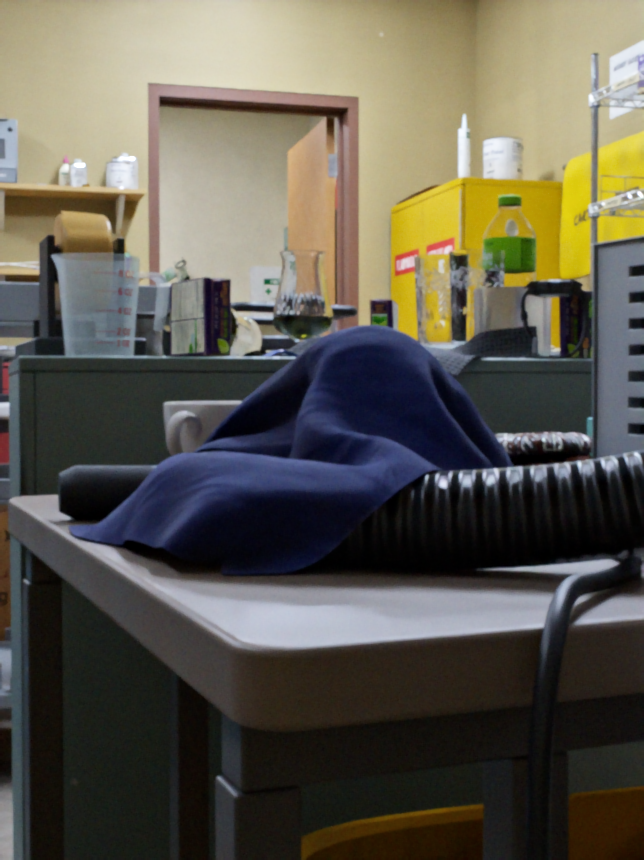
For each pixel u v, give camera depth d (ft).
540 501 1.689
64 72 18.127
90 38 18.216
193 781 3.022
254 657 1.266
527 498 1.694
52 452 3.424
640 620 1.420
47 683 2.883
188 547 1.764
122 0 18.328
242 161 29.543
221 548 1.795
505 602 1.519
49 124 18.088
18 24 17.929
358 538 1.741
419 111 19.655
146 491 2.003
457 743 1.469
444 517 1.707
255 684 1.266
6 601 9.684
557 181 16.928
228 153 29.444
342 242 19.722
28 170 18.025
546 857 1.284
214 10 18.709
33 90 18.013
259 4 18.897
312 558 1.746
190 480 1.887
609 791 3.085
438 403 1.992
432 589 1.618
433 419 1.985
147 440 3.495
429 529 1.713
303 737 1.395
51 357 3.417
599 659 1.395
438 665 1.319
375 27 19.416
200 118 29.237
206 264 29.373
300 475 1.776
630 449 2.288
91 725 3.474
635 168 14.338
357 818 3.699
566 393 3.850
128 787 3.507
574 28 16.626
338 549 1.763
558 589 1.414
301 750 1.395
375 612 1.452
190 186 29.216
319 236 20.473
